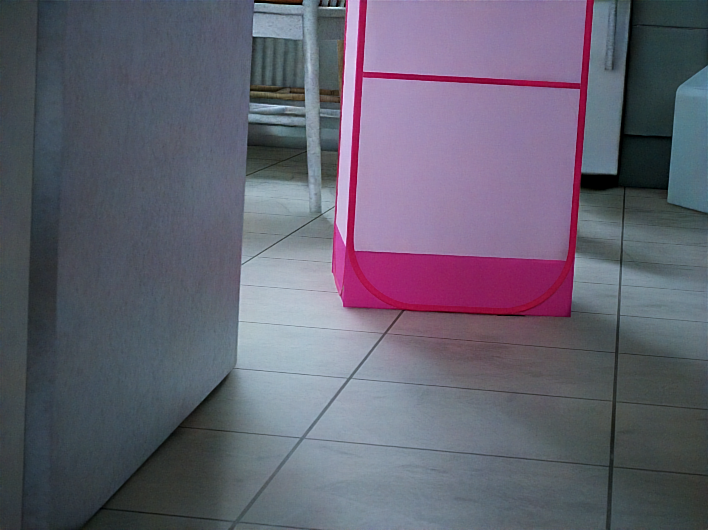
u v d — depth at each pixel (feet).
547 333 8.739
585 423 6.853
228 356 7.230
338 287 9.626
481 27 8.976
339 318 8.826
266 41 18.239
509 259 9.151
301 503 5.542
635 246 12.282
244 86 7.148
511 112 9.046
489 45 8.992
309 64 12.998
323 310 9.028
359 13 8.923
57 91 4.571
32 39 4.324
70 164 4.678
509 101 9.037
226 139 6.844
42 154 4.597
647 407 7.198
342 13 13.566
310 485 5.754
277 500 5.560
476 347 8.271
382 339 8.336
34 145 4.399
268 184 14.993
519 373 7.731
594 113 16.049
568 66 9.029
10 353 4.341
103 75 4.948
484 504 5.648
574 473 6.094
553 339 8.587
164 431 6.098
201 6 6.199
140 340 5.636
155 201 5.705
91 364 5.046
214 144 6.613
